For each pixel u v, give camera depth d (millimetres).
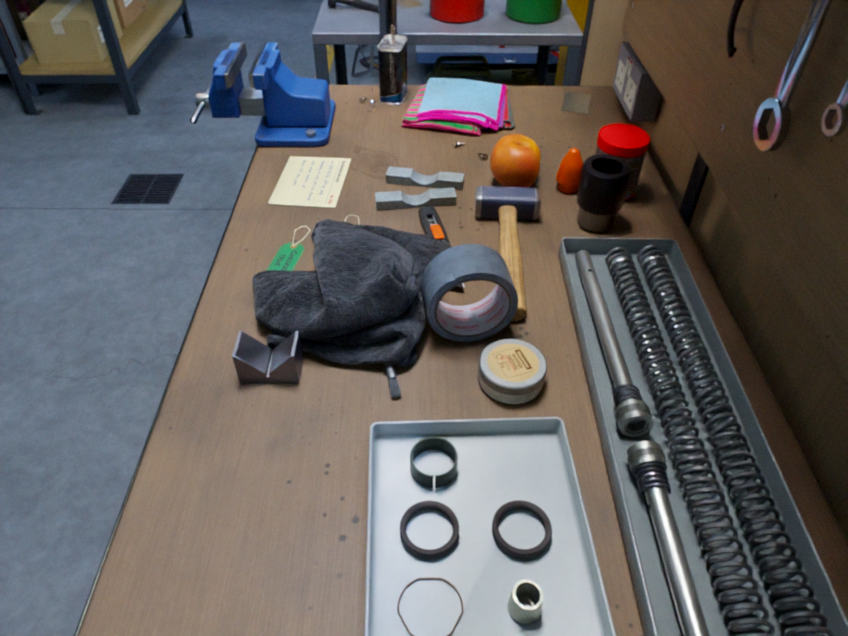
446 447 652
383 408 707
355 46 3853
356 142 1142
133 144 2967
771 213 699
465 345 778
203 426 687
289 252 908
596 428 689
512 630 533
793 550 555
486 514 611
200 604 550
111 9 3245
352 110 1234
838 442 645
